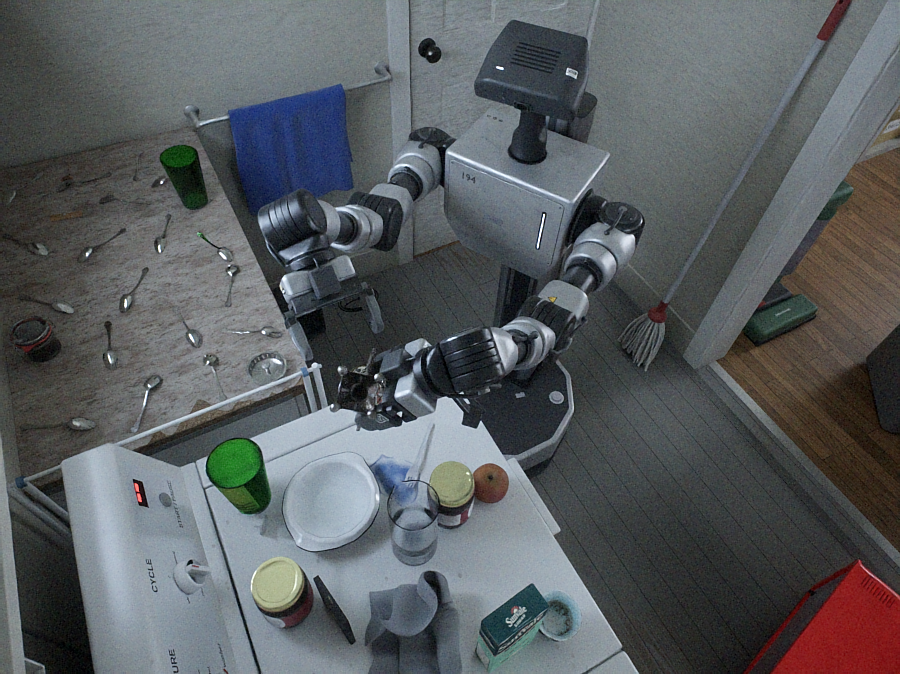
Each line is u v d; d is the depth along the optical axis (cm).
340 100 193.1
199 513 110.1
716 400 238.0
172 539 100.2
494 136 130.6
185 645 88.5
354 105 207.7
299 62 188.2
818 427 232.6
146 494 101.2
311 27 182.4
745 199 197.2
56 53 157.1
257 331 138.1
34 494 105.5
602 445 224.3
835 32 155.6
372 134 219.6
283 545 107.0
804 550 204.0
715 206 209.1
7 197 160.8
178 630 89.1
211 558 105.5
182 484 112.4
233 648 97.3
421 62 208.2
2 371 128.1
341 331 251.3
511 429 197.1
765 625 189.5
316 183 212.0
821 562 201.9
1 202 161.5
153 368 132.4
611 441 225.5
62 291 144.3
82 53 159.7
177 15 163.6
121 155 175.1
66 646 102.8
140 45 164.6
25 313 140.0
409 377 80.4
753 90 181.3
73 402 126.7
